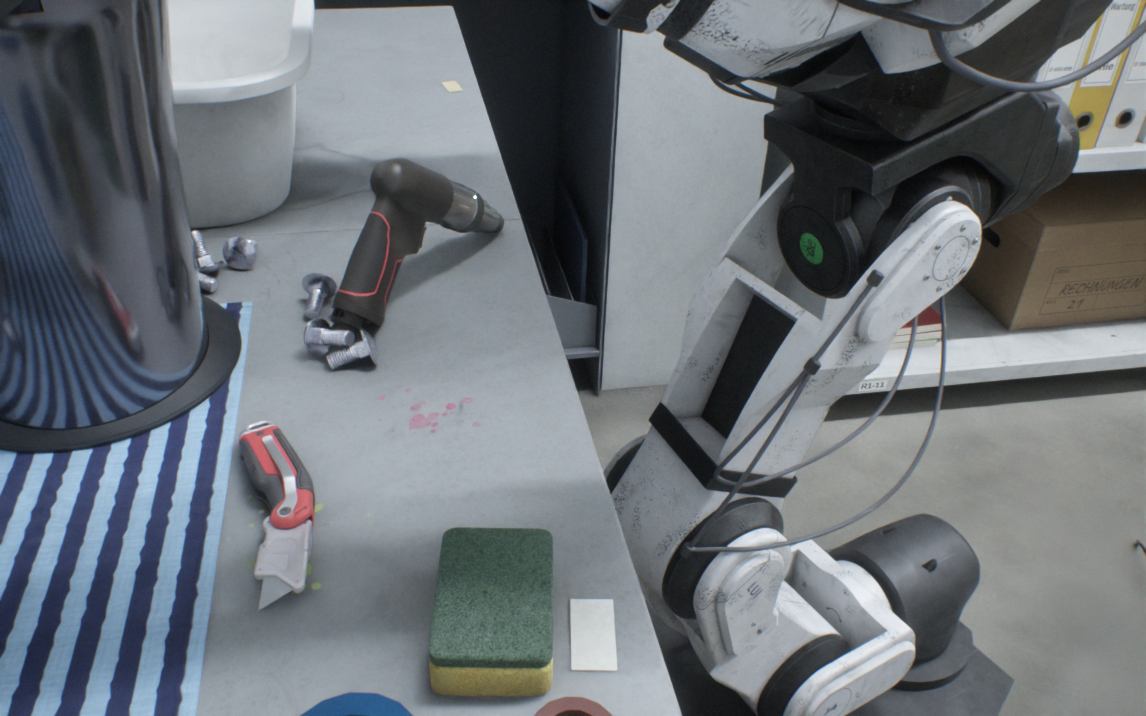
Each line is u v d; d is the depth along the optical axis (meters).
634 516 0.965
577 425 0.710
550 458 0.680
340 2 2.059
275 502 0.611
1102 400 2.173
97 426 0.679
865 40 0.476
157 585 0.579
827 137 0.807
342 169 1.060
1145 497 1.919
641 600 0.578
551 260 2.245
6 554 0.597
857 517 0.932
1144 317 2.226
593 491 0.654
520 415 0.718
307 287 0.833
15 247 0.588
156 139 0.622
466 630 0.518
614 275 2.003
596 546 0.613
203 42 1.125
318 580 0.586
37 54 0.528
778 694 1.168
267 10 1.113
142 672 0.530
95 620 0.558
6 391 0.657
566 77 2.184
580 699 0.514
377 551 0.606
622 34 1.722
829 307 1.893
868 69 0.477
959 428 2.083
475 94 1.253
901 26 0.451
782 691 1.166
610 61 1.763
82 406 0.668
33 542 0.604
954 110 0.741
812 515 1.859
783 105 0.890
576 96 2.092
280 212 0.975
